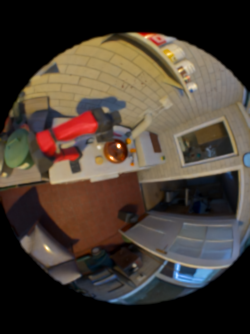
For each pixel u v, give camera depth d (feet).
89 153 1.931
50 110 1.224
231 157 2.204
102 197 4.524
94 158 2.004
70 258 1.487
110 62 0.725
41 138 0.408
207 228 2.591
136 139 3.600
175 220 4.326
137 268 2.587
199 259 1.273
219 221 2.507
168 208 8.280
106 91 1.458
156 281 5.224
